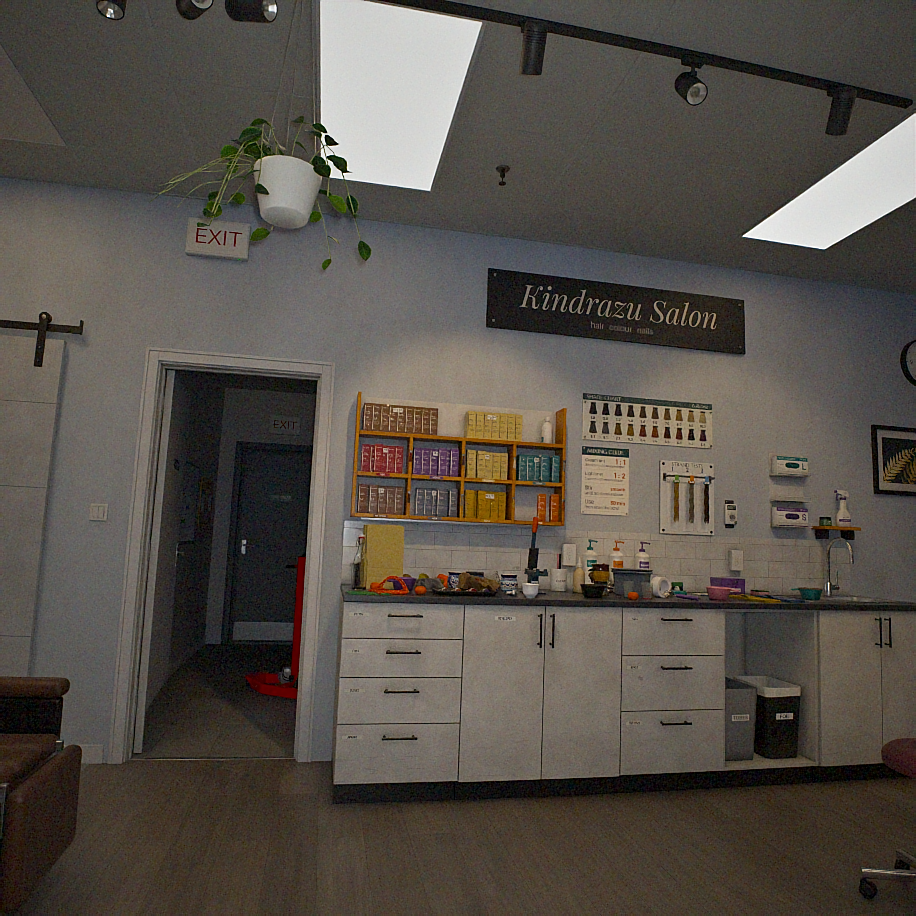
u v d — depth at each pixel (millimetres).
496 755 2903
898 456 4221
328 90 2616
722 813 2847
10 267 3319
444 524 3603
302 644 3388
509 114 2739
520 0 2140
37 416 3208
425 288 3738
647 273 4027
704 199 3343
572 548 3682
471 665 2928
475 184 3303
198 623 6216
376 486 3433
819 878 2280
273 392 7022
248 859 2285
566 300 3866
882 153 2848
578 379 3856
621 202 3415
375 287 3682
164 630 3846
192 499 5522
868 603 3422
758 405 4072
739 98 2564
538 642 2998
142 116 2830
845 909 2076
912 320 4387
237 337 3503
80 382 3323
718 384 4033
